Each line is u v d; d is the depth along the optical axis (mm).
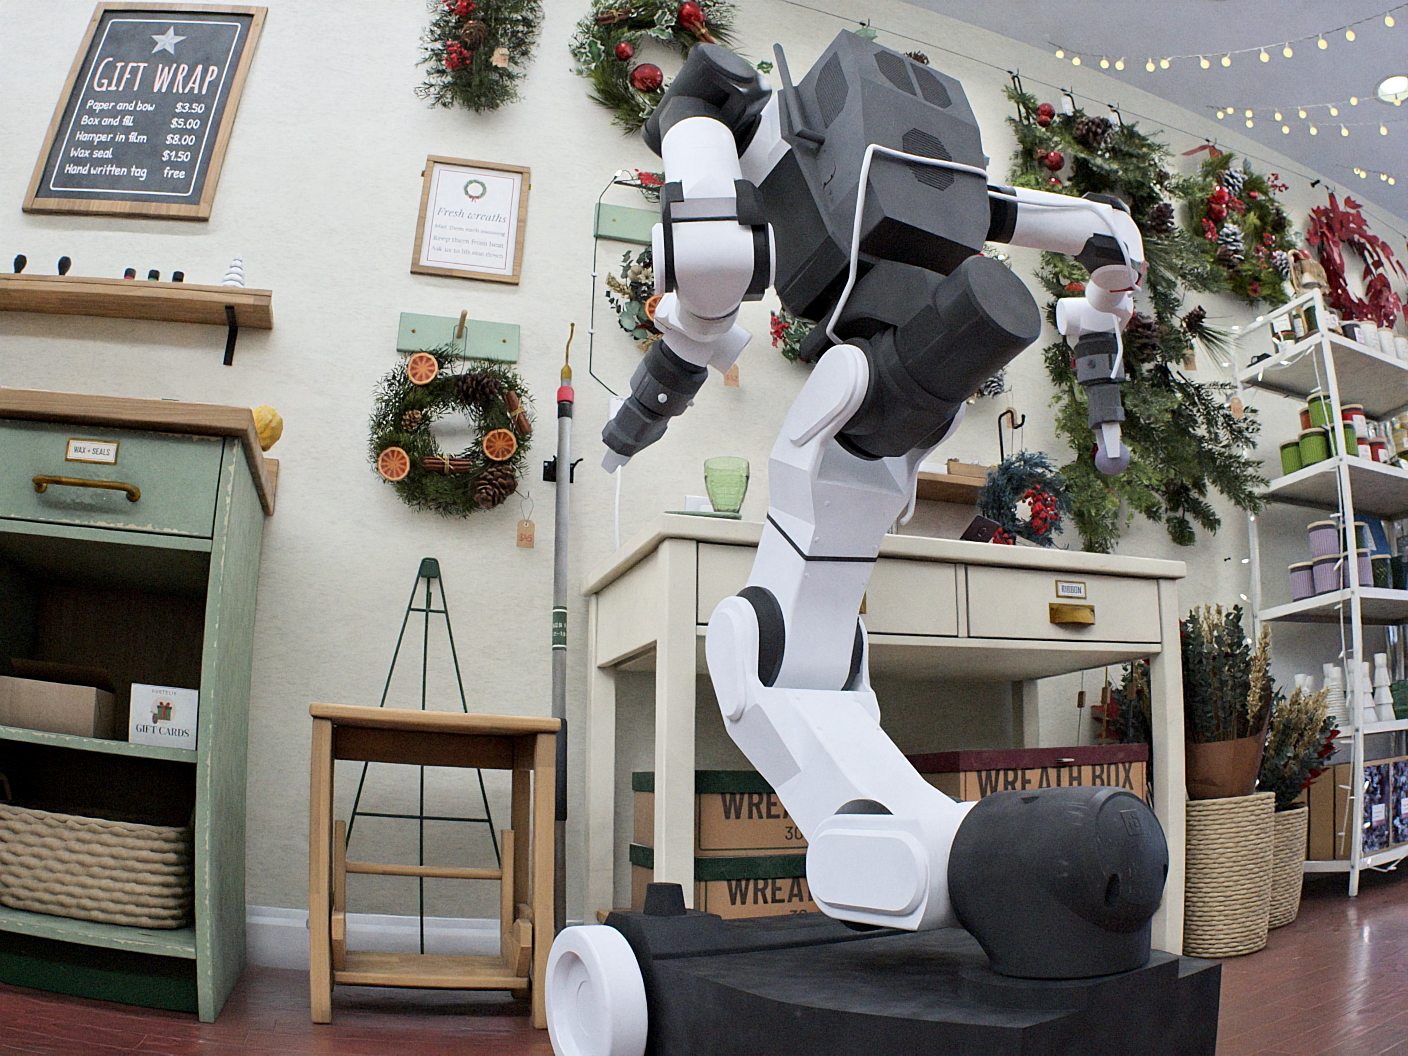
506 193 2085
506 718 1430
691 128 1162
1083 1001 733
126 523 1276
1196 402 2449
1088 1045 725
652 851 1603
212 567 1304
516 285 2048
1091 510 2139
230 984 1344
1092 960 766
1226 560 2499
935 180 1176
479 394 1895
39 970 1125
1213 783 1654
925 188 1164
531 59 2131
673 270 1087
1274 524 2600
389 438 1826
